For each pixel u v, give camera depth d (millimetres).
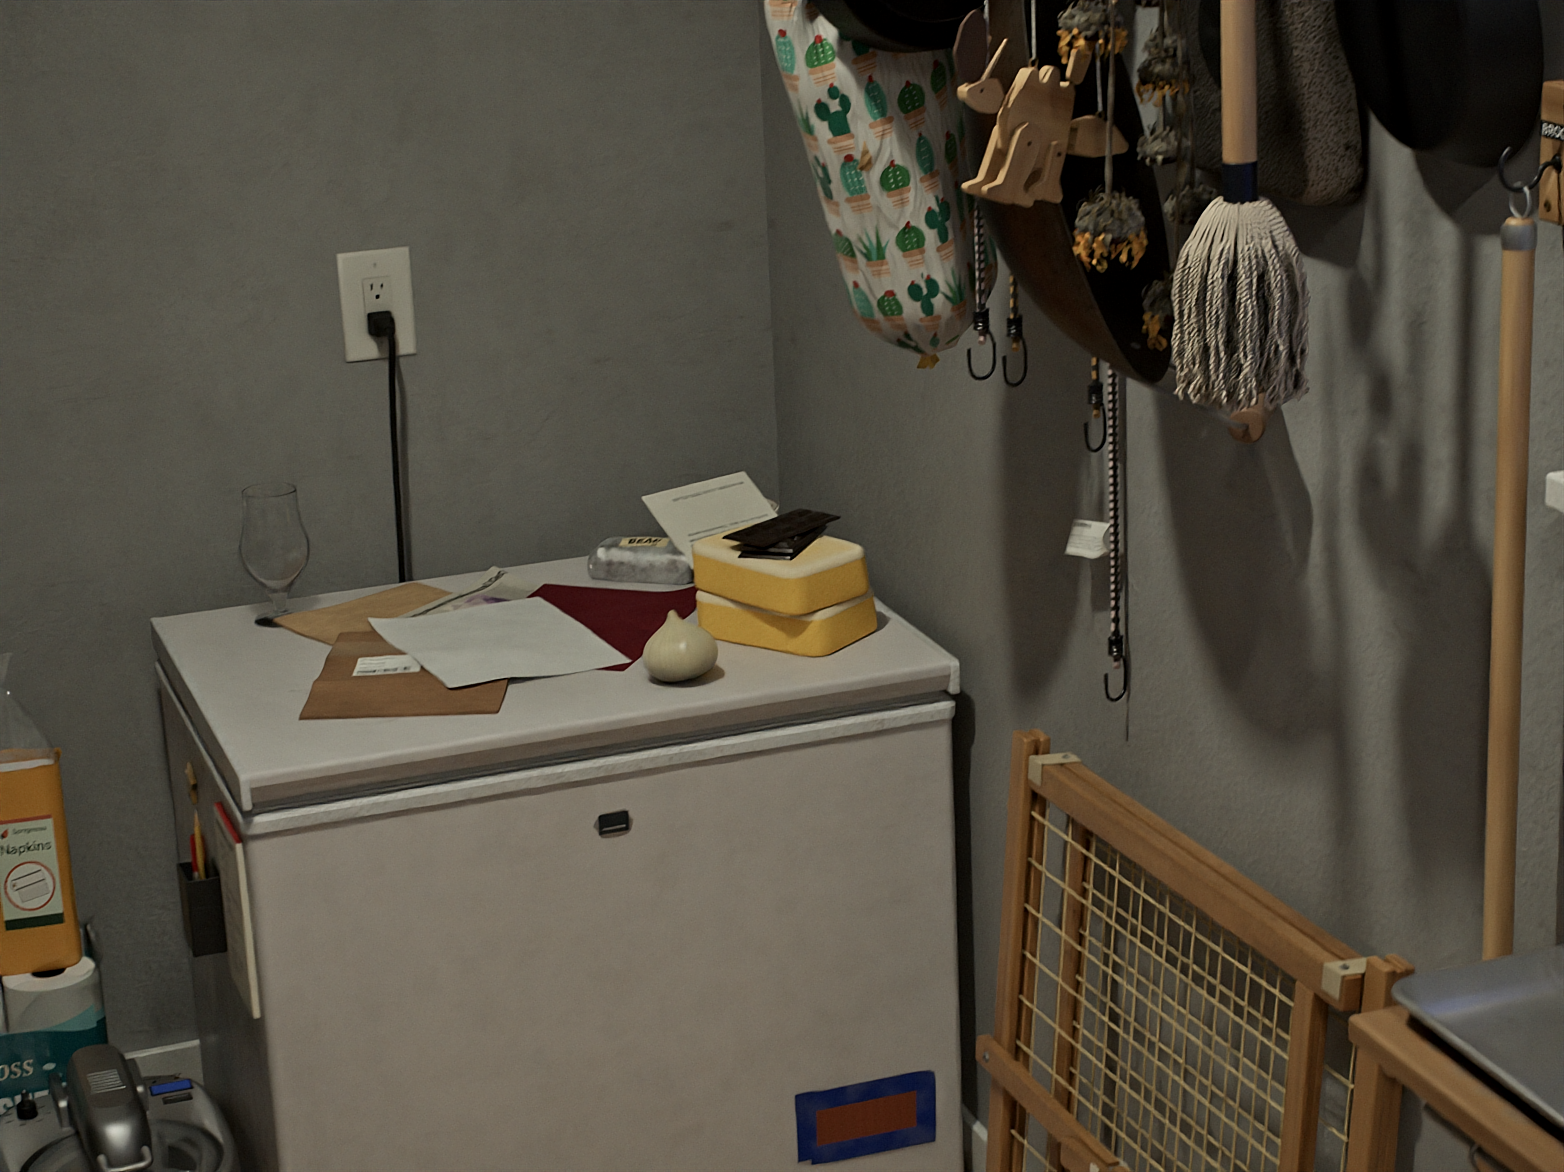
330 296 3776
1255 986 2932
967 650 3503
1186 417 2898
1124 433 3031
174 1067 3965
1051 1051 3436
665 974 3449
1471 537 2453
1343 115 2501
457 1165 3426
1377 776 2652
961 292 2928
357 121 3729
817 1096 3557
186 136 3664
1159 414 2951
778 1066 3531
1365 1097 2667
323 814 3254
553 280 3867
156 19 3616
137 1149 3436
